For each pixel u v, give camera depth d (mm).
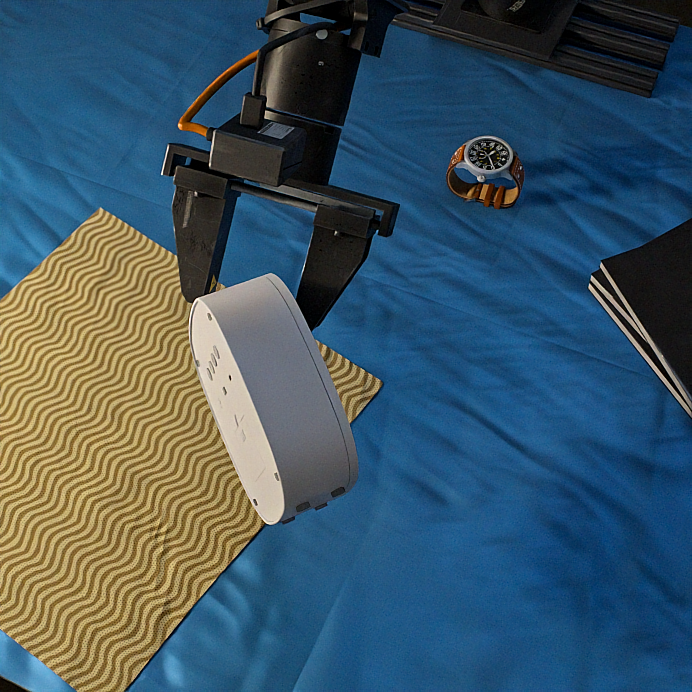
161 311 925
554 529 805
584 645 757
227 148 559
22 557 807
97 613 782
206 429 861
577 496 819
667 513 809
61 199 1000
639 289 888
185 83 1078
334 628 771
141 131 1044
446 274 937
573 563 790
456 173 1000
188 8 1140
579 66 1048
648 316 873
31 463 850
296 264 949
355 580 790
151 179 1010
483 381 877
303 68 610
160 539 811
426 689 745
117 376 891
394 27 1111
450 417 860
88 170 1019
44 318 926
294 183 639
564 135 1021
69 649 768
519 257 944
